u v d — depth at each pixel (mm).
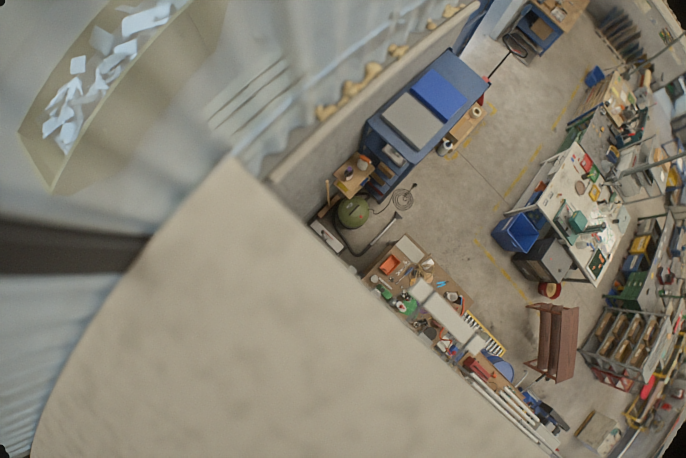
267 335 958
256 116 1060
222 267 977
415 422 931
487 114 3845
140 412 918
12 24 164
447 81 2085
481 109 3700
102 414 908
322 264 981
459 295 2762
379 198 3597
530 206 3086
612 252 2881
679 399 2135
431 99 2068
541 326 3286
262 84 914
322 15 846
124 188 755
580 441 3304
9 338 559
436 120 2053
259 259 980
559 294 3372
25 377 721
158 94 605
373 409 936
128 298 961
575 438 3376
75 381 919
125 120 576
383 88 1793
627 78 2957
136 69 491
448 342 3043
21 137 351
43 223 529
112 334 946
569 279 3363
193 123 793
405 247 2813
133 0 359
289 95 1155
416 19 1433
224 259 979
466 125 3486
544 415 2956
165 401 926
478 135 3813
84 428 894
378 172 2849
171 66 556
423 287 1787
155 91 590
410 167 2137
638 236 3582
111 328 949
